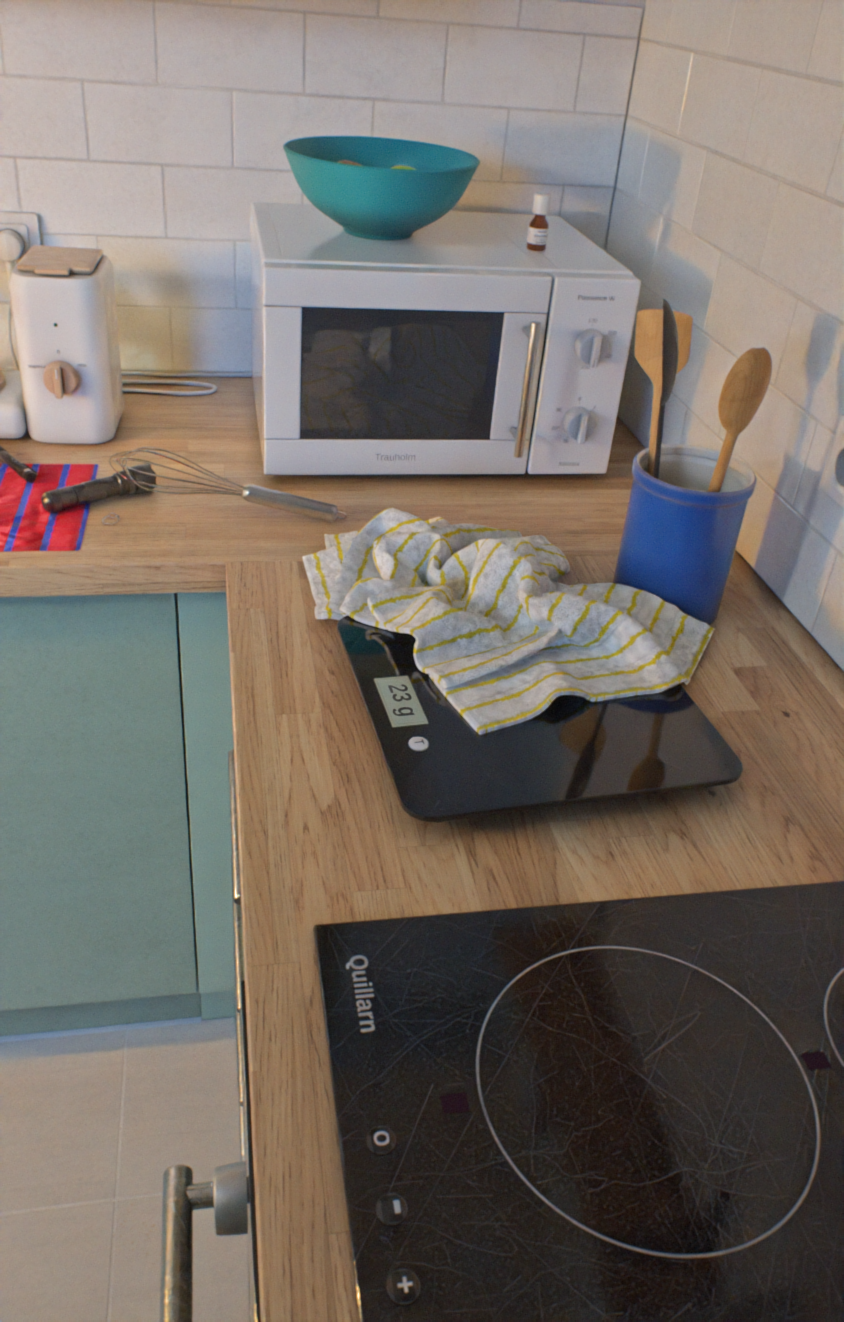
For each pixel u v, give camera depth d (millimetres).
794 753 954
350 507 1306
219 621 1253
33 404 1363
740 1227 580
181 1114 1596
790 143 1137
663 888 800
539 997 699
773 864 831
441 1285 543
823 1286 557
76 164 1478
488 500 1354
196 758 1358
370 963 712
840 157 1049
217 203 1538
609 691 957
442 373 1309
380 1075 642
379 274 1222
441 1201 580
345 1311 535
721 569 1089
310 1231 567
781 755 950
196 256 1572
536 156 1580
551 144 1575
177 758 1352
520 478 1420
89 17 1387
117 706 1293
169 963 1554
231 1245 1441
